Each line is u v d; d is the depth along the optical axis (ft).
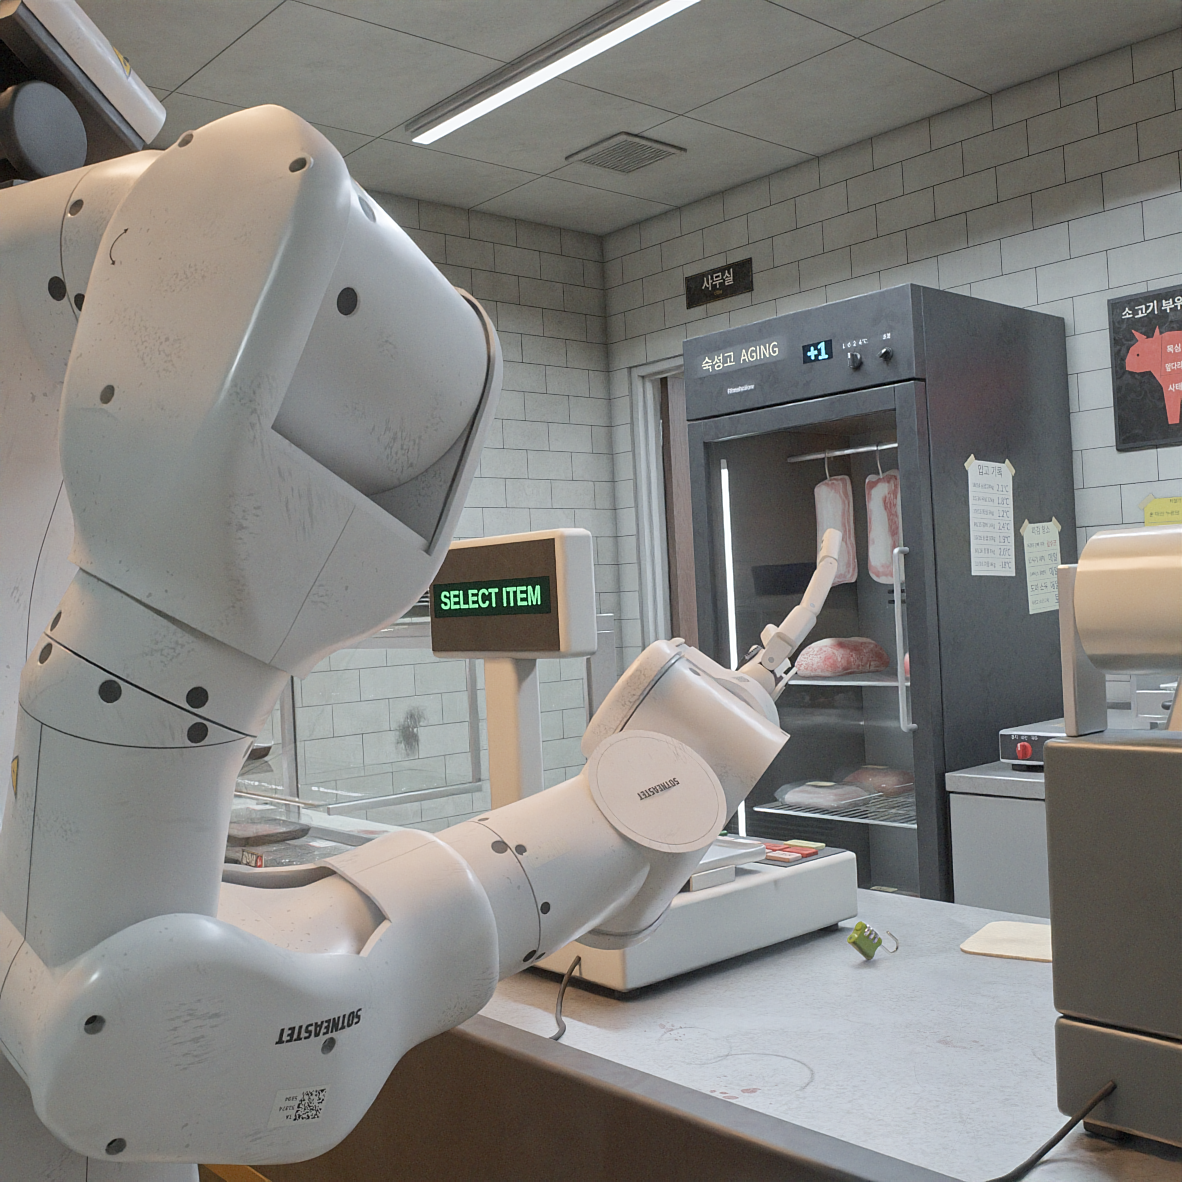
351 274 1.462
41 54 1.953
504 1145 3.053
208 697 1.454
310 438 1.588
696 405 11.055
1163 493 10.341
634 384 15.047
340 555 1.523
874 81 10.966
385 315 1.523
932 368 9.538
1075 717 3.148
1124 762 2.987
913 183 12.020
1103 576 2.992
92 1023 1.398
